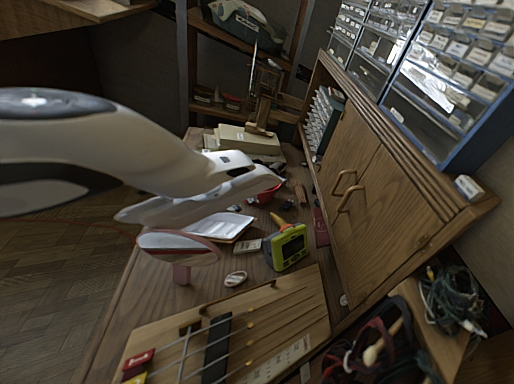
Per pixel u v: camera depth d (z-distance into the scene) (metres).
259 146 0.687
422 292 0.268
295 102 0.899
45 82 0.582
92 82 0.764
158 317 0.305
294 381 0.348
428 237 0.246
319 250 0.564
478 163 0.369
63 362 0.469
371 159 0.370
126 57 0.808
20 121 0.143
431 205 0.257
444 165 0.267
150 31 0.796
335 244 0.453
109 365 0.253
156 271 0.342
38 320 0.490
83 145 0.169
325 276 0.515
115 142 0.183
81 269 0.587
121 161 0.193
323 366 0.280
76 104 0.166
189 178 0.253
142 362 0.244
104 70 0.799
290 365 0.340
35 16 0.446
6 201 0.156
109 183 0.196
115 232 0.689
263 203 0.567
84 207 0.691
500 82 0.227
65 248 0.599
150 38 0.809
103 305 0.561
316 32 1.132
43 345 0.470
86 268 0.593
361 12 0.516
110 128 0.178
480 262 0.475
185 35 0.661
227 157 0.309
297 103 0.904
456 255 0.525
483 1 0.244
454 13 0.298
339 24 0.637
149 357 0.249
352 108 0.450
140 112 0.946
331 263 0.555
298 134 0.877
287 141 1.536
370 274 0.335
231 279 0.382
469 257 0.497
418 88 0.433
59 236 0.610
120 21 0.741
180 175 0.243
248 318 0.355
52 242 0.593
